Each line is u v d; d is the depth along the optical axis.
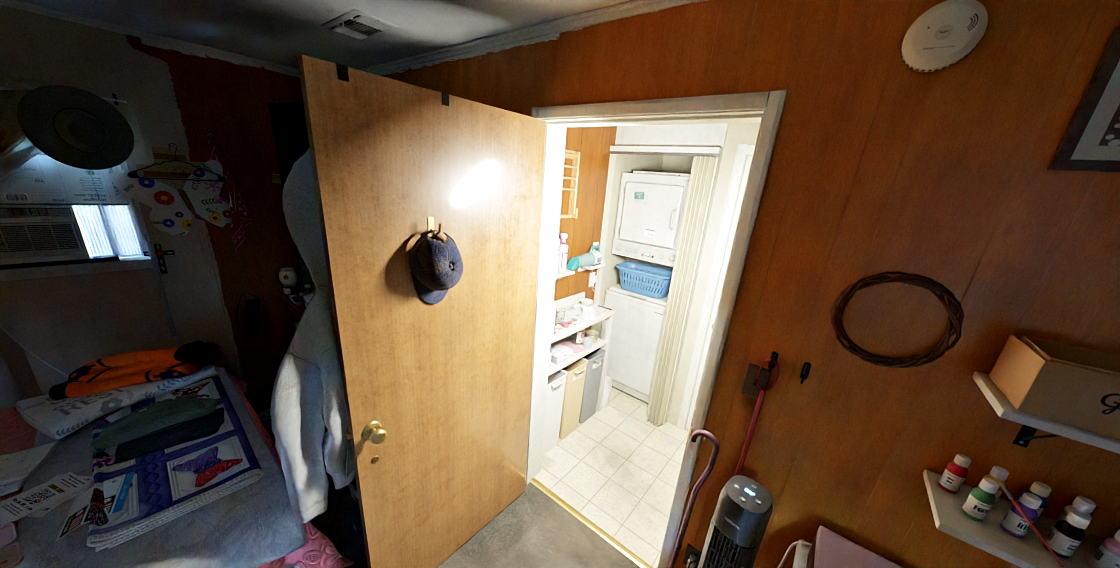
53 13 1.709
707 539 1.180
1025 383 0.697
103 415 1.601
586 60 1.335
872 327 0.968
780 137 1.010
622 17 1.211
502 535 1.878
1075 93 0.699
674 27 1.124
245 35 1.847
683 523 1.424
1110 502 0.774
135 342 2.202
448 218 1.252
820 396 1.078
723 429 1.292
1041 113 0.729
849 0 0.869
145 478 1.327
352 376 1.130
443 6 1.324
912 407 0.949
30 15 1.672
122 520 1.171
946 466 0.930
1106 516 0.781
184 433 1.515
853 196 0.937
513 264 1.564
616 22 1.236
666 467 2.433
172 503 1.239
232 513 1.249
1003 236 0.792
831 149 0.946
